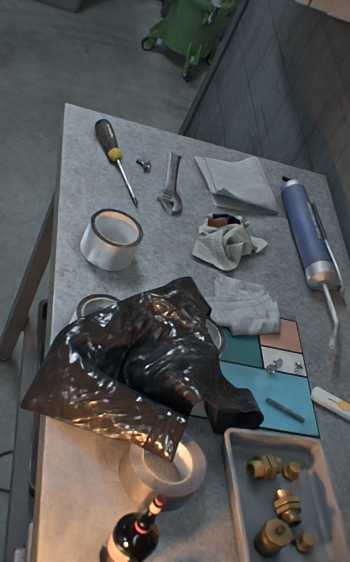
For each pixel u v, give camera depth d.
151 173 1.758
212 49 3.840
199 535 1.215
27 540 1.330
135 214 1.649
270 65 2.539
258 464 1.297
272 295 1.578
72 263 1.492
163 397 1.303
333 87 2.087
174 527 1.208
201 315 1.395
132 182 1.714
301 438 1.360
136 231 1.524
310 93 2.212
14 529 1.835
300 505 1.266
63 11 3.762
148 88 3.592
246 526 1.252
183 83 3.730
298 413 1.446
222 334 1.417
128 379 1.345
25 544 1.420
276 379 1.481
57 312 1.402
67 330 1.304
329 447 1.424
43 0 3.731
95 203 1.626
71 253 1.509
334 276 1.665
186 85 3.728
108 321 1.329
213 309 1.529
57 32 3.624
